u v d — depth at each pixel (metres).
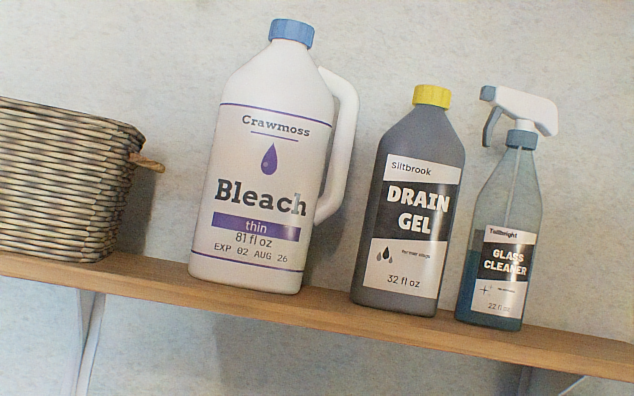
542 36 0.986
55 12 0.907
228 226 0.758
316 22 0.948
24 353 0.904
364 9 0.956
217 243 0.758
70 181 0.699
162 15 0.923
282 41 0.800
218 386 0.934
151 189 0.922
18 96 0.902
